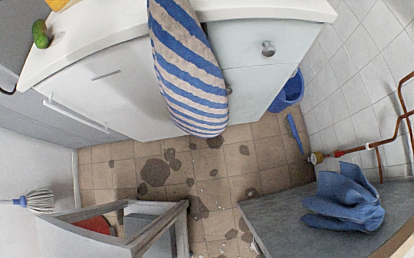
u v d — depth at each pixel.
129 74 0.363
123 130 0.750
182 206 0.781
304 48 0.362
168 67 0.208
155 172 1.034
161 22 0.144
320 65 0.753
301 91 0.865
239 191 0.984
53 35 0.249
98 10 0.247
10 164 0.446
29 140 0.623
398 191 0.264
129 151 1.074
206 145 1.063
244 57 0.390
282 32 0.307
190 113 0.352
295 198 0.695
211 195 0.986
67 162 0.959
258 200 0.863
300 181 0.975
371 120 0.472
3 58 0.168
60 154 0.898
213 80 0.271
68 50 0.223
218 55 0.371
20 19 0.188
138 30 0.233
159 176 1.027
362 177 0.260
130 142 1.089
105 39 0.228
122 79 0.374
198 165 1.035
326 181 0.381
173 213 0.613
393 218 0.178
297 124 1.068
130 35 0.239
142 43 0.280
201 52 0.203
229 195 0.981
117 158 1.066
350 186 0.266
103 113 0.530
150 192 1.003
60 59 0.224
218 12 0.229
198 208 0.969
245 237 0.909
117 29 0.221
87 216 0.501
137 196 0.999
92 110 0.487
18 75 0.236
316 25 0.278
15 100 0.309
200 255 0.889
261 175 1.001
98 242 0.265
